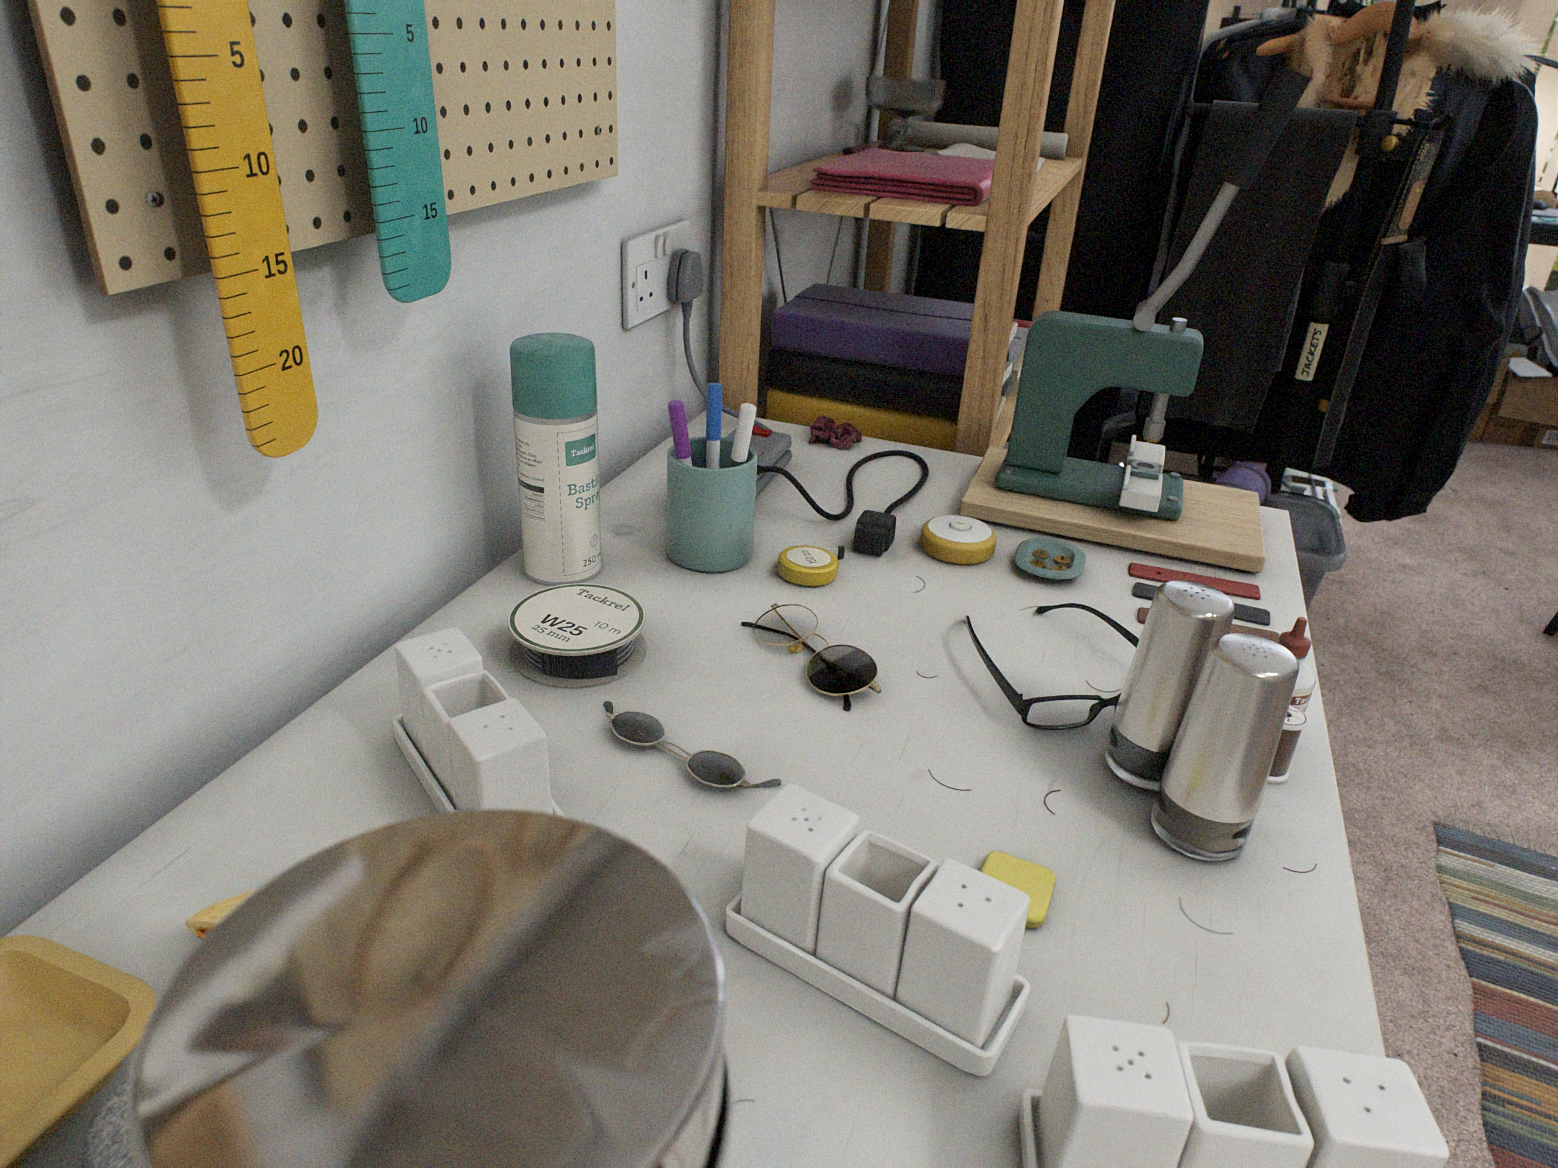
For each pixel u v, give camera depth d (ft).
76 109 1.531
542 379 2.557
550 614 2.508
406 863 0.781
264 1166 0.576
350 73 2.013
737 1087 1.540
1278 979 1.769
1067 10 6.161
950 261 7.010
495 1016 0.668
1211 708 1.889
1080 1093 1.290
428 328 2.515
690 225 3.791
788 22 4.279
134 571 1.878
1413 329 5.583
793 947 1.706
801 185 3.982
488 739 1.842
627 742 2.245
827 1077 1.562
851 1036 1.627
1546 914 5.324
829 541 3.152
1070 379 3.218
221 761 2.171
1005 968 1.559
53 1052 1.519
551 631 2.441
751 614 2.748
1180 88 6.184
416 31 2.031
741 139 3.735
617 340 3.442
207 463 1.981
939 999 1.577
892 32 5.380
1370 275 4.981
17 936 1.601
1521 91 5.045
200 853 1.897
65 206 1.625
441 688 2.019
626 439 3.657
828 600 2.834
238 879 1.847
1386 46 4.939
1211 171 5.227
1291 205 5.176
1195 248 2.984
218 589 2.069
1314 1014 1.709
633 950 0.720
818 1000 1.683
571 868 0.785
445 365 2.607
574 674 2.425
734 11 3.559
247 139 1.713
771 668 2.527
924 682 2.507
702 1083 0.636
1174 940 1.833
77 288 1.670
